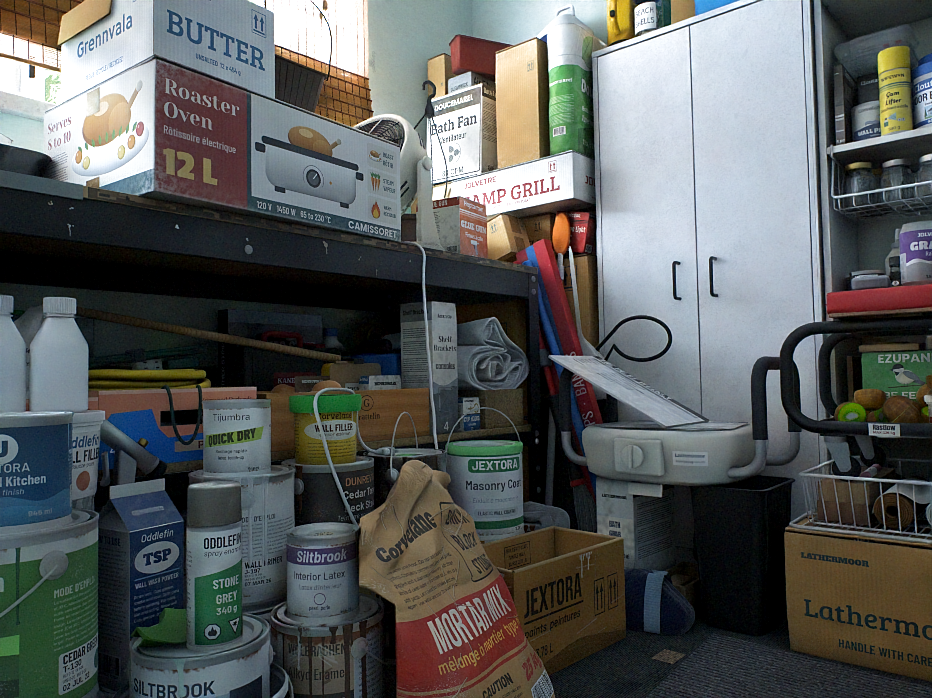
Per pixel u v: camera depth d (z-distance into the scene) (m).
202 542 0.872
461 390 1.924
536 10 2.637
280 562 1.139
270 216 1.347
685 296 1.915
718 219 1.861
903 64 1.616
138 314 1.785
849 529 1.360
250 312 1.806
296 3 2.138
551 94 2.111
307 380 1.612
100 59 1.272
